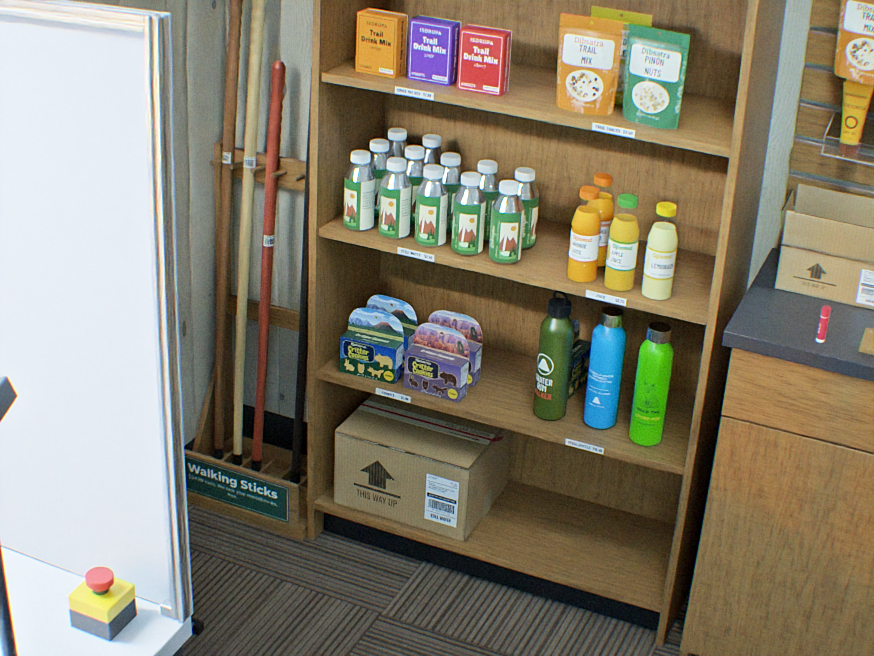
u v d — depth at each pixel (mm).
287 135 3283
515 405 3019
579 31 2595
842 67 2507
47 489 1883
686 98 2780
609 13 2661
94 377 1758
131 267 1658
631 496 3264
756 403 2550
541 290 3148
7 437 1875
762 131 2690
